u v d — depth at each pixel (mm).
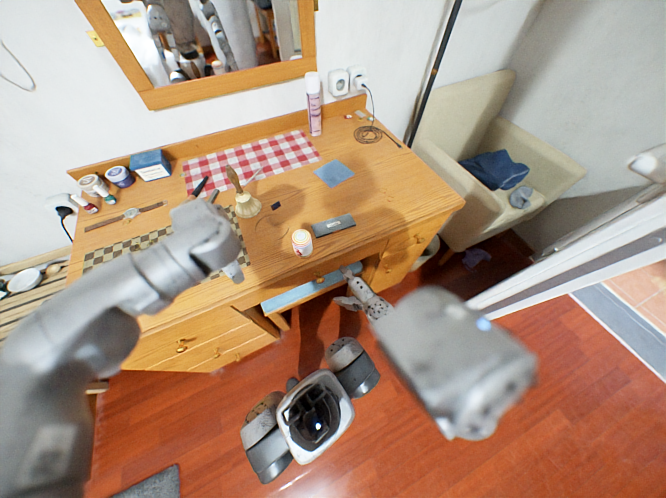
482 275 1350
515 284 507
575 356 1114
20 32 485
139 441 977
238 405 1036
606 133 929
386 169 758
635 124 856
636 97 832
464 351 124
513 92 1164
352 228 631
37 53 515
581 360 1105
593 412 998
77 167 711
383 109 1030
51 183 718
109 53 558
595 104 927
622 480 886
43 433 136
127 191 727
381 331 144
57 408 150
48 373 163
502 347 124
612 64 853
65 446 139
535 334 1171
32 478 122
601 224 1056
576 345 1140
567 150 1057
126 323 212
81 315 177
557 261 411
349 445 955
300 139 855
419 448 946
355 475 907
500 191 1123
